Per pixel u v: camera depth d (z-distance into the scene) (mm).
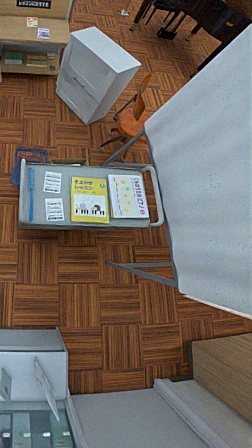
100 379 1383
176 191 881
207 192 706
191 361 1411
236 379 1026
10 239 1699
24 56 2203
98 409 1187
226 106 623
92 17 2870
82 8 2948
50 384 1074
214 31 1818
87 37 1521
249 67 532
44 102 2209
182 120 842
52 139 2050
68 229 1601
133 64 1442
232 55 577
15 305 1533
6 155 1960
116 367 1415
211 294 670
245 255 556
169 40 2812
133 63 1447
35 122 2110
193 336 1506
